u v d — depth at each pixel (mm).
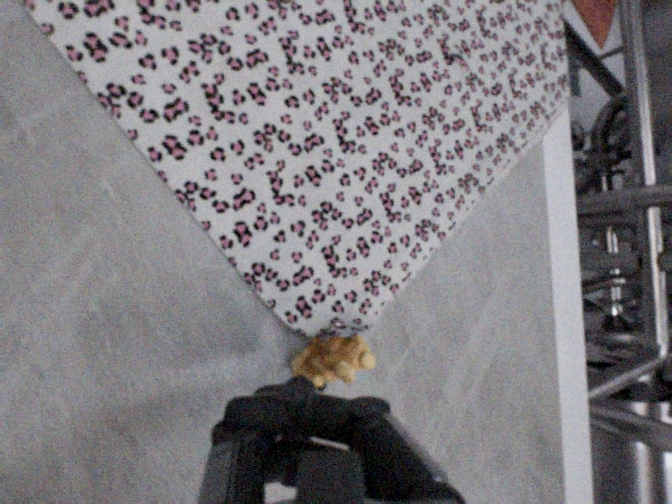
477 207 346
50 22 199
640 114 655
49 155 200
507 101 364
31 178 196
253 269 247
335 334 245
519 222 372
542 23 393
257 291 247
